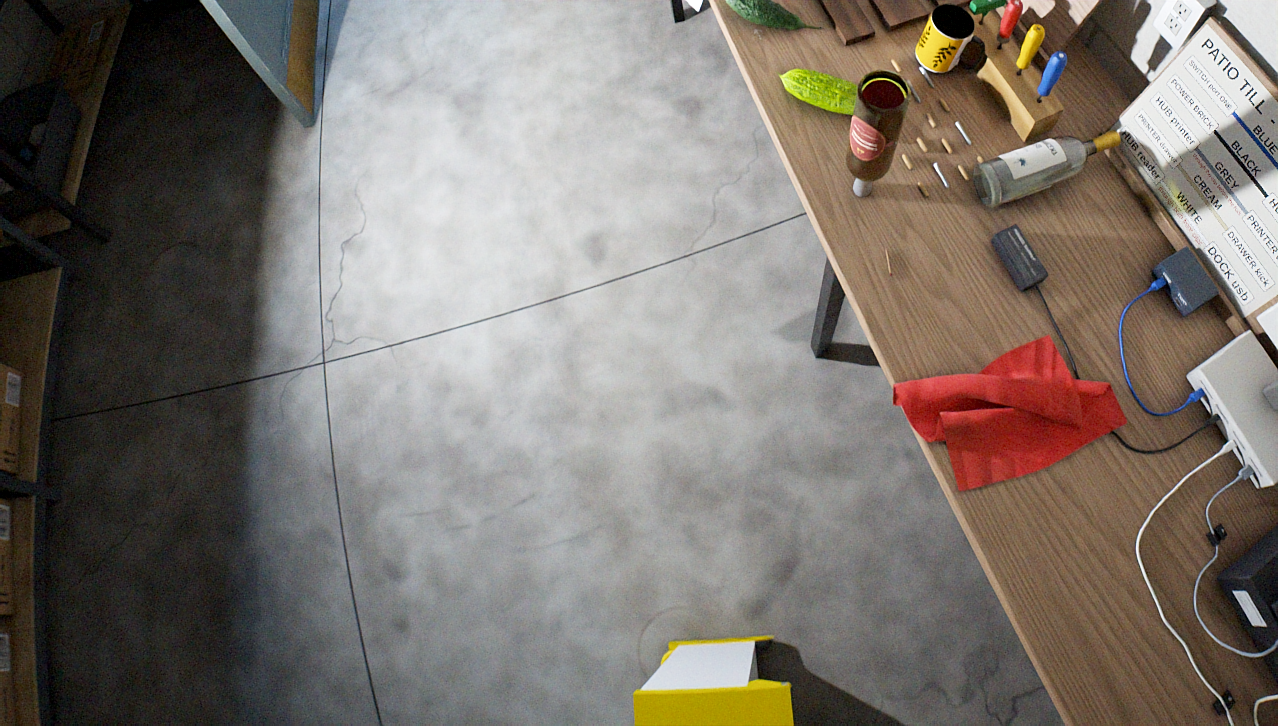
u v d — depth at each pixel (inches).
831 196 45.17
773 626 49.38
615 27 98.95
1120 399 35.38
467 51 94.99
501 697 42.64
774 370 67.00
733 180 82.67
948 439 34.10
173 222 71.99
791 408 64.25
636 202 80.13
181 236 70.83
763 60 52.97
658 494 57.68
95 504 45.96
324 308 67.44
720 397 64.83
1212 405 33.75
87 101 76.42
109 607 38.93
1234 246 38.50
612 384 65.15
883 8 55.99
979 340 38.38
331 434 57.79
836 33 54.99
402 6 100.62
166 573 43.46
